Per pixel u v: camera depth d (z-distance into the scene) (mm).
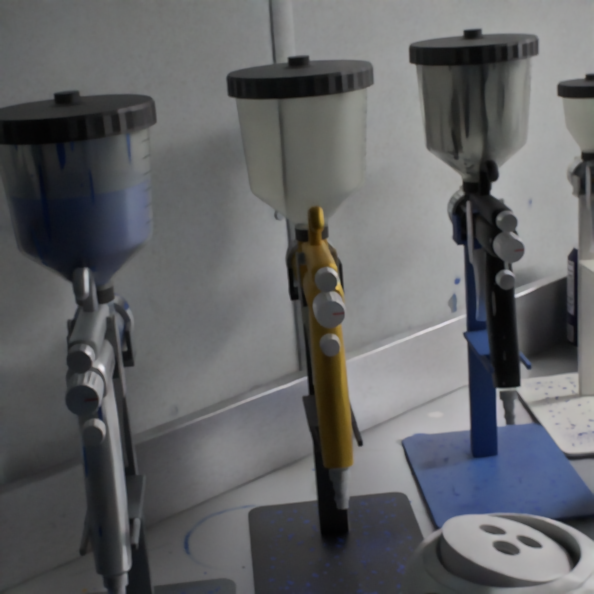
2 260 867
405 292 1176
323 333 782
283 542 908
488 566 574
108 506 672
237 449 1016
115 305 745
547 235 1320
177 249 974
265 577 858
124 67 908
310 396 873
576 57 1295
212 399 1030
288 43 1008
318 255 783
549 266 1333
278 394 1037
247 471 1029
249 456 1027
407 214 1156
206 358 1017
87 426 652
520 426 1086
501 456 1027
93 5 880
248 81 769
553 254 1334
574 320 1279
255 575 862
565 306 1311
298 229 832
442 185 1184
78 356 629
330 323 743
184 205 971
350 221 1105
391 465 1043
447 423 1124
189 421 976
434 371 1177
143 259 953
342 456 789
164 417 998
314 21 1029
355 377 1100
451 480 989
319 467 895
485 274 908
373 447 1084
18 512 878
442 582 583
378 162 1116
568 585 570
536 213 1298
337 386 786
